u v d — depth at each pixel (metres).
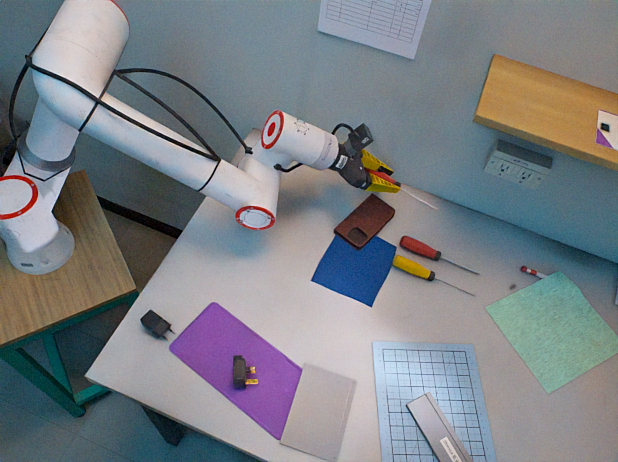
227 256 1.115
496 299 1.127
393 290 1.112
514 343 1.071
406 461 0.916
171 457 1.606
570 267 1.197
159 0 1.137
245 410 0.936
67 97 0.774
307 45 1.077
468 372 1.023
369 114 1.159
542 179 1.068
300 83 1.166
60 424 1.625
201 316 1.029
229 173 0.929
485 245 1.206
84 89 0.773
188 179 0.901
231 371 0.974
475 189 1.214
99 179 1.918
